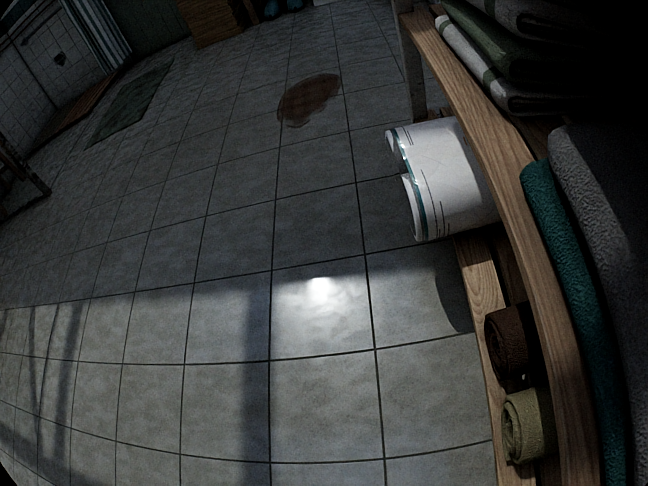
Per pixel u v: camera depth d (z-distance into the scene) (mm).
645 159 176
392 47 1192
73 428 637
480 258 531
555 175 217
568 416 171
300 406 584
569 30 227
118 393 673
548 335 206
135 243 935
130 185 1118
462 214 495
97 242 998
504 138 313
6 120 1689
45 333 844
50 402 693
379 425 533
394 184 810
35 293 970
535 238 249
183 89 1456
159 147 1201
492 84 316
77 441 612
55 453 596
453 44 392
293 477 509
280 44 1449
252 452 549
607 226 163
